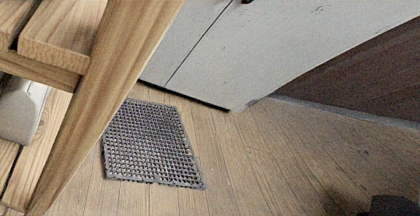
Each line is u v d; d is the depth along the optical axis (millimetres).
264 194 1031
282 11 898
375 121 1422
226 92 1211
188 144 1139
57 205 927
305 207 1014
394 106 1400
